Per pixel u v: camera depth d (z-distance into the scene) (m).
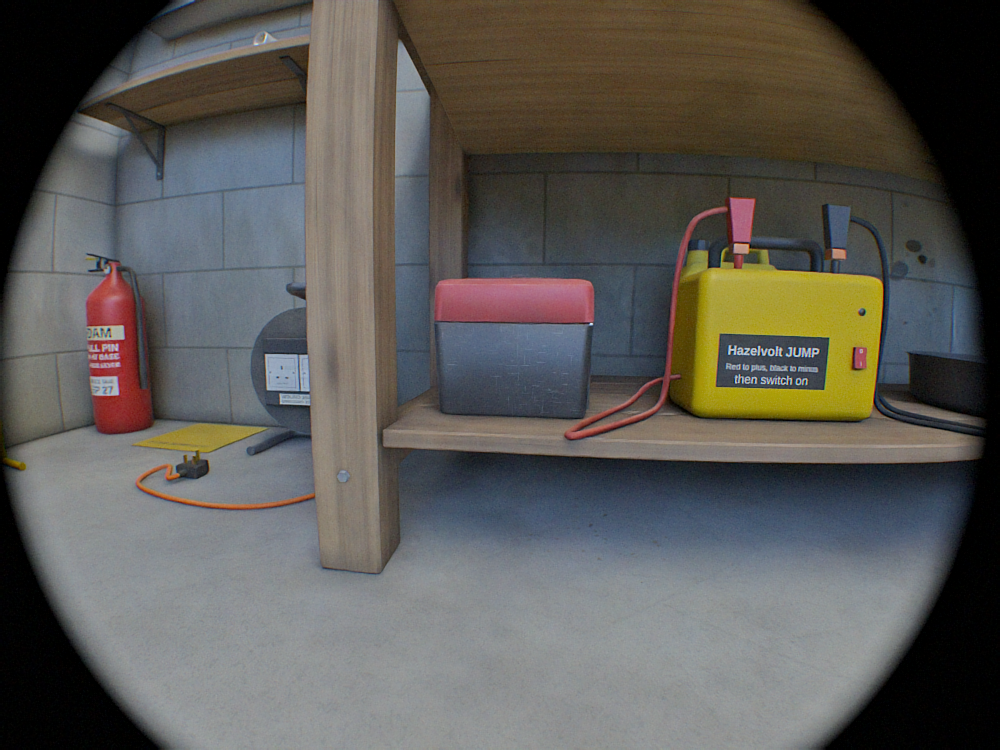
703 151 0.891
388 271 0.507
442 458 0.954
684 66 0.578
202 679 0.324
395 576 0.506
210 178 1.137
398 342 1.137
